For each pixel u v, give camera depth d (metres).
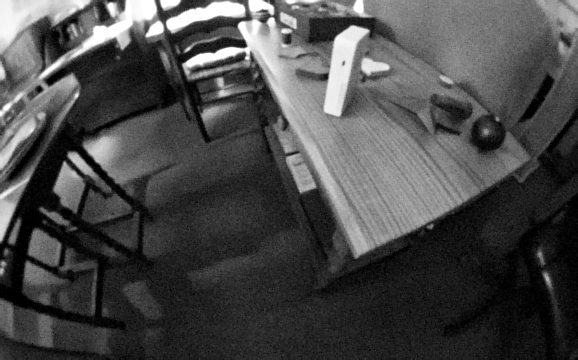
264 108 1.003
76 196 1.080
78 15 0.850
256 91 0.913
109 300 0.723
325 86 0.372
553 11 0.614
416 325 0.680
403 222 0.210
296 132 0.312
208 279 0.826
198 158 1.244
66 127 0.462
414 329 0.671
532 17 0.163
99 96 1.255
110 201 1.060
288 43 0.493
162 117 1.532
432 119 0.275
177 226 0.975
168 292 0.781
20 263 0.279
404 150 0.273
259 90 0.906
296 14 0.512
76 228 0.794
